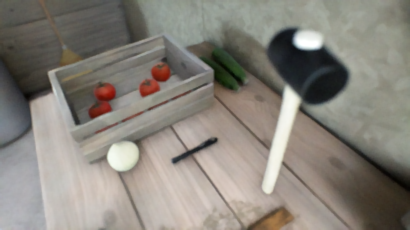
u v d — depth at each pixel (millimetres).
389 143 540
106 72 791
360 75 534
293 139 648
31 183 1508
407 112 484
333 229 485
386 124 528
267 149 629
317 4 553
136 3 1728
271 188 526
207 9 960
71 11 1920
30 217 1357
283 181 564
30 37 1886
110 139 608
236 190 554
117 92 810
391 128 523
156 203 544
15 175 1556
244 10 775
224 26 907
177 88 629
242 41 849
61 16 1905
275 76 775
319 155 608
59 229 514
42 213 1369
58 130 716
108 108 697
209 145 640
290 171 589
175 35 1347
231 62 840
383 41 469
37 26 1866
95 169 614
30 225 1326
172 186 571
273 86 803
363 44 502
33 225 1325
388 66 479
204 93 696
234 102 760
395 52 459
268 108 734
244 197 542
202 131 683
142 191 566
